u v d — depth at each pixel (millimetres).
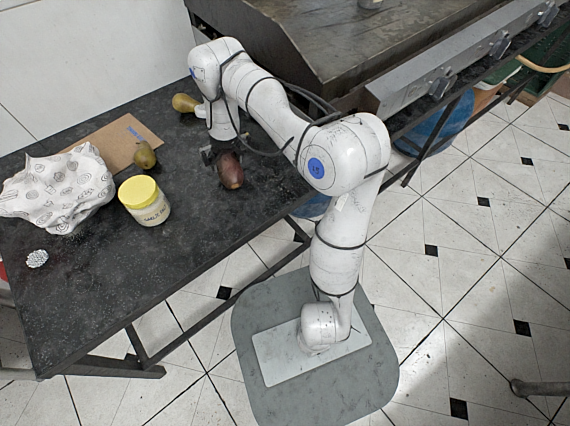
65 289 659
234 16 716
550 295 1247
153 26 902
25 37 736
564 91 1905
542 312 1211
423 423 1021
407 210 1488
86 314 628
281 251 1380
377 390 823
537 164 1633
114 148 887
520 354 1130
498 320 1198
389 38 686
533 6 870
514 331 1174
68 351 590
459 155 1679
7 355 1162
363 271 1320
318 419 790
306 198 803
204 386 1093
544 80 2032
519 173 1601
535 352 1133
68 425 1037
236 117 625
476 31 791
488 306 1228
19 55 752
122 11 826
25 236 733
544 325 1184
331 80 608
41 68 799
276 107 390
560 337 1159
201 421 1036
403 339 1166
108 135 917
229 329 1198
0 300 1152
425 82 739
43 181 597
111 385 1100
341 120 353
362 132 341
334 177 339
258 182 811
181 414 1048
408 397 1062
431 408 1044
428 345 1153
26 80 796
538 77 1908
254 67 444
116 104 992
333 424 784
